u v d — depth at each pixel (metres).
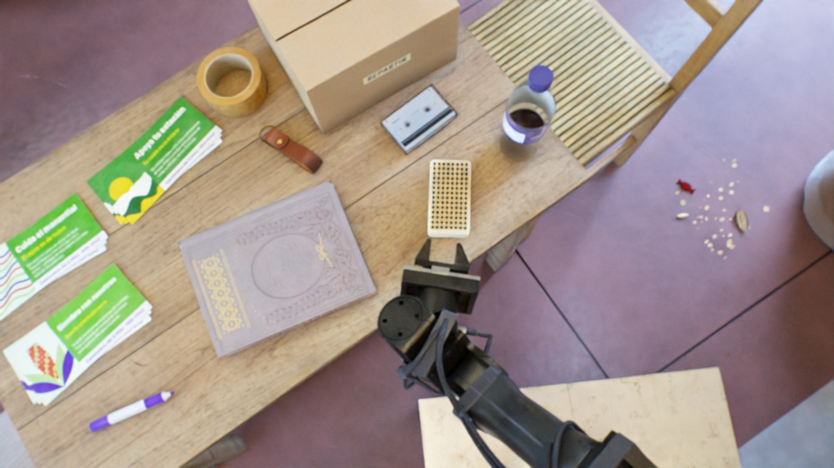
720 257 1.716
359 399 1.660
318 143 1.054
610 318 1.687
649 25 1.894
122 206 1.037
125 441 0.948
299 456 1.631
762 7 1.895
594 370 1.656
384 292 0.989
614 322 1.684
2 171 1.857
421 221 1.015
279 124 1.067
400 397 1.658
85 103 1.901
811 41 1.862
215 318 0.942
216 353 0.975
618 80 1.367
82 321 0.992
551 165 1.030
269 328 0.938
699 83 1.843
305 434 1.644
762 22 1.883
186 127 1.067
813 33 1.868
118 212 1.036
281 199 1.033
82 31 1.963
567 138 1.344
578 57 1.385
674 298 1.694
